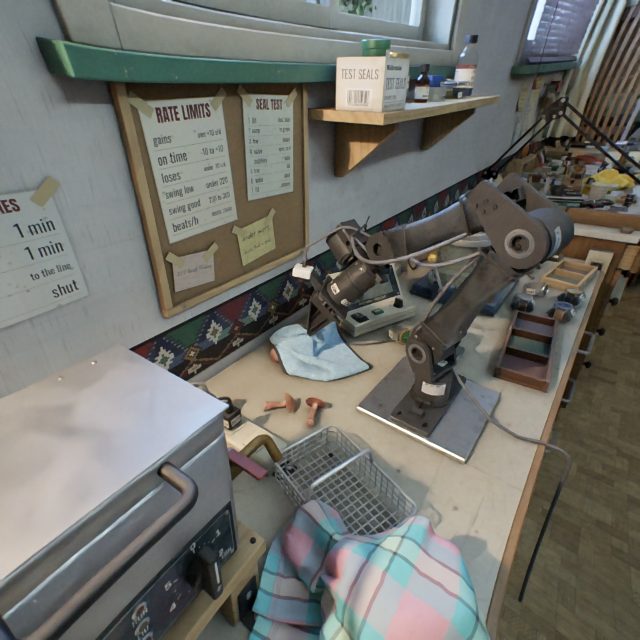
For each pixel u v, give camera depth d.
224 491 0.398
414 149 1.337
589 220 1.636
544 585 1.382
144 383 0.389
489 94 1.762
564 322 1.055
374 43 0.767
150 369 0.408
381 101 0.777
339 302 0.815
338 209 1.073
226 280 0.802
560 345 0.976
